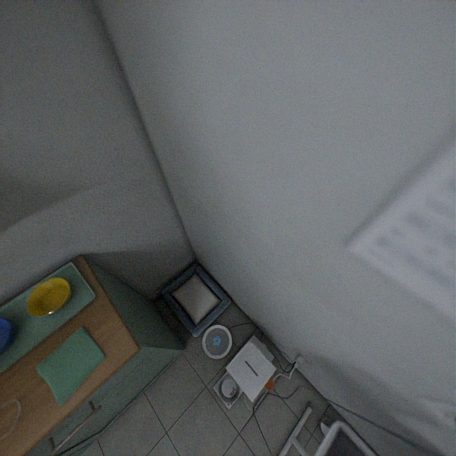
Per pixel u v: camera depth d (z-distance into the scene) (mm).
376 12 162
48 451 666
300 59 221
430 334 320
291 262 511
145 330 846
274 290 728
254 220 521
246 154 386
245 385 980
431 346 334
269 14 217
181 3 290
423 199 208
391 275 295
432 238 224
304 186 327
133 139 697
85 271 783
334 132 241
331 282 435
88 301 717
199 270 1568
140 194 860
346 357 617
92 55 500
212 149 463
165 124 565
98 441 1115
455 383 345
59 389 574
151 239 1095
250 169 404
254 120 321
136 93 582
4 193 541
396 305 336
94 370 606
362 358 543
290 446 1106
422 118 179
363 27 172
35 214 624
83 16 452
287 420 1165
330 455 493
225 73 307
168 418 1169
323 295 493
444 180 186
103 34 491
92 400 666
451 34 142
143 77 497
